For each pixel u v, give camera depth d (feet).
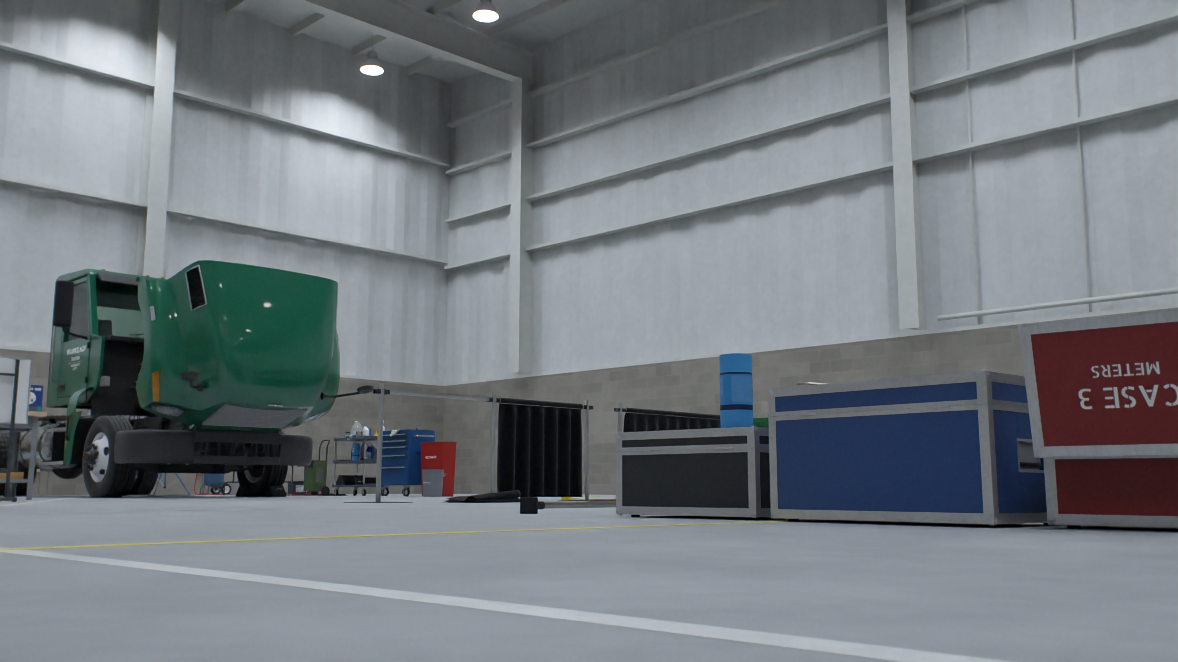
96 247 65.779
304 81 77.257
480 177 83.027
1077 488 9.587
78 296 50.171
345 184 78.948
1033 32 52.945
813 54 61.733
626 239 71.082
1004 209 53.108
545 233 76.938
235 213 72.516
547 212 77.082
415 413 80.651
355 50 79.660
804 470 11.230
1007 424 10.023
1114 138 49.690
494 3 72.727
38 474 61.716
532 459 31.066
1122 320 9.086
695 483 12.396
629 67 72.595
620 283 71.250
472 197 83.574
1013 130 53.269
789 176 62.326
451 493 49.440
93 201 65.967
